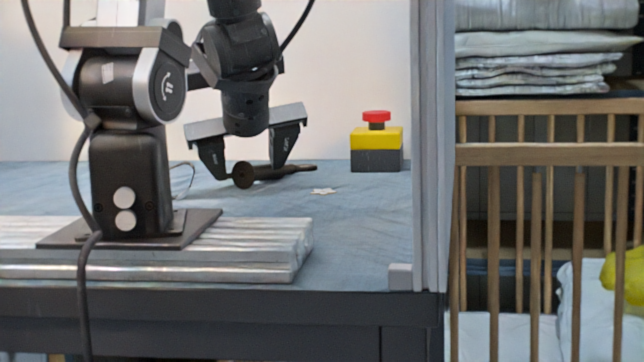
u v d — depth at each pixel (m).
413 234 0.675
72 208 1.022
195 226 0.767
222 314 0.714
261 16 0.922
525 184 2.492
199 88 1.051
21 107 1.351
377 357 0.710
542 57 1.961
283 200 1.026
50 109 1.344
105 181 0.720
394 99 1.257
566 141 2.448
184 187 1.122
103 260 0.740
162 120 0.735
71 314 0.736
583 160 1.371
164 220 0.745
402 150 1.213
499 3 1.956
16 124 1.358
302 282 0.718
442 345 1.270
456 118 2.490
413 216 0.672
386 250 0.803
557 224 2.437
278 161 1.116
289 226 0.785
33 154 1.364
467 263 2.149
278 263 0.715
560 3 1.949
